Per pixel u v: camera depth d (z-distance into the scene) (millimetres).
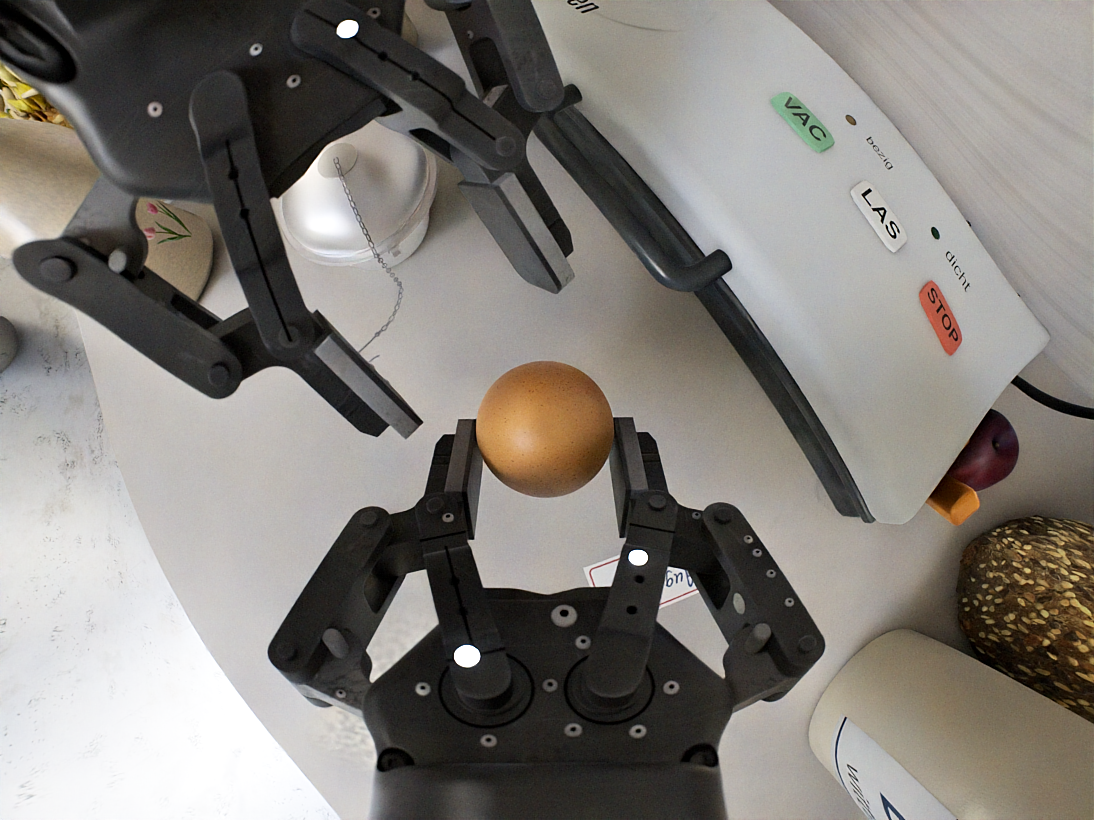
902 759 157
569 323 267
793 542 248
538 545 252
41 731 356
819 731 213
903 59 239
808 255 187
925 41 225
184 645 365
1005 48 205
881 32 240
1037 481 245
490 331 268
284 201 216
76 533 383
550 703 98
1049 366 256
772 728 231
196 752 348
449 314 270
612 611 112
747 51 203
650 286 269
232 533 255
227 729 352
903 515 173
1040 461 247
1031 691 164
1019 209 232
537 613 119
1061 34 195
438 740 90
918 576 240
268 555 253
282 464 260
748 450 256
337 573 126
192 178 84
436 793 62
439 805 59
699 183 193
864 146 195
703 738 87
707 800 64
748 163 193
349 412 131
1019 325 180
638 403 261
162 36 69
